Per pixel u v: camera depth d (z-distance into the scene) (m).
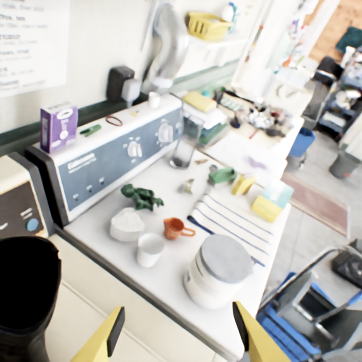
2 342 0.311
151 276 0.710
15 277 0.426
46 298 0.393
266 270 0.845
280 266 2.155
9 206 0.587
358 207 3.234
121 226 0.736
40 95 0.727
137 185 0.949
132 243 0.766
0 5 0.542
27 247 0.385
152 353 0.560
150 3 0.905
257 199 1.013
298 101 1.949
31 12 0.593
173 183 1.018
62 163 0.684
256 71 3.177
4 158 0.614
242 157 1.356
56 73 0.731
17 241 0.380
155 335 0.608
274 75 3.989
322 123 4.669
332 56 5.168
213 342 0.652
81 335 0.546
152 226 0.833
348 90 4.305
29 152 0.654
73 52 0.745
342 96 4.324
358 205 3.270
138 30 0.929
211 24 1.061
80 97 0.860
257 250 0.886
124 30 0.870
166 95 1.148
